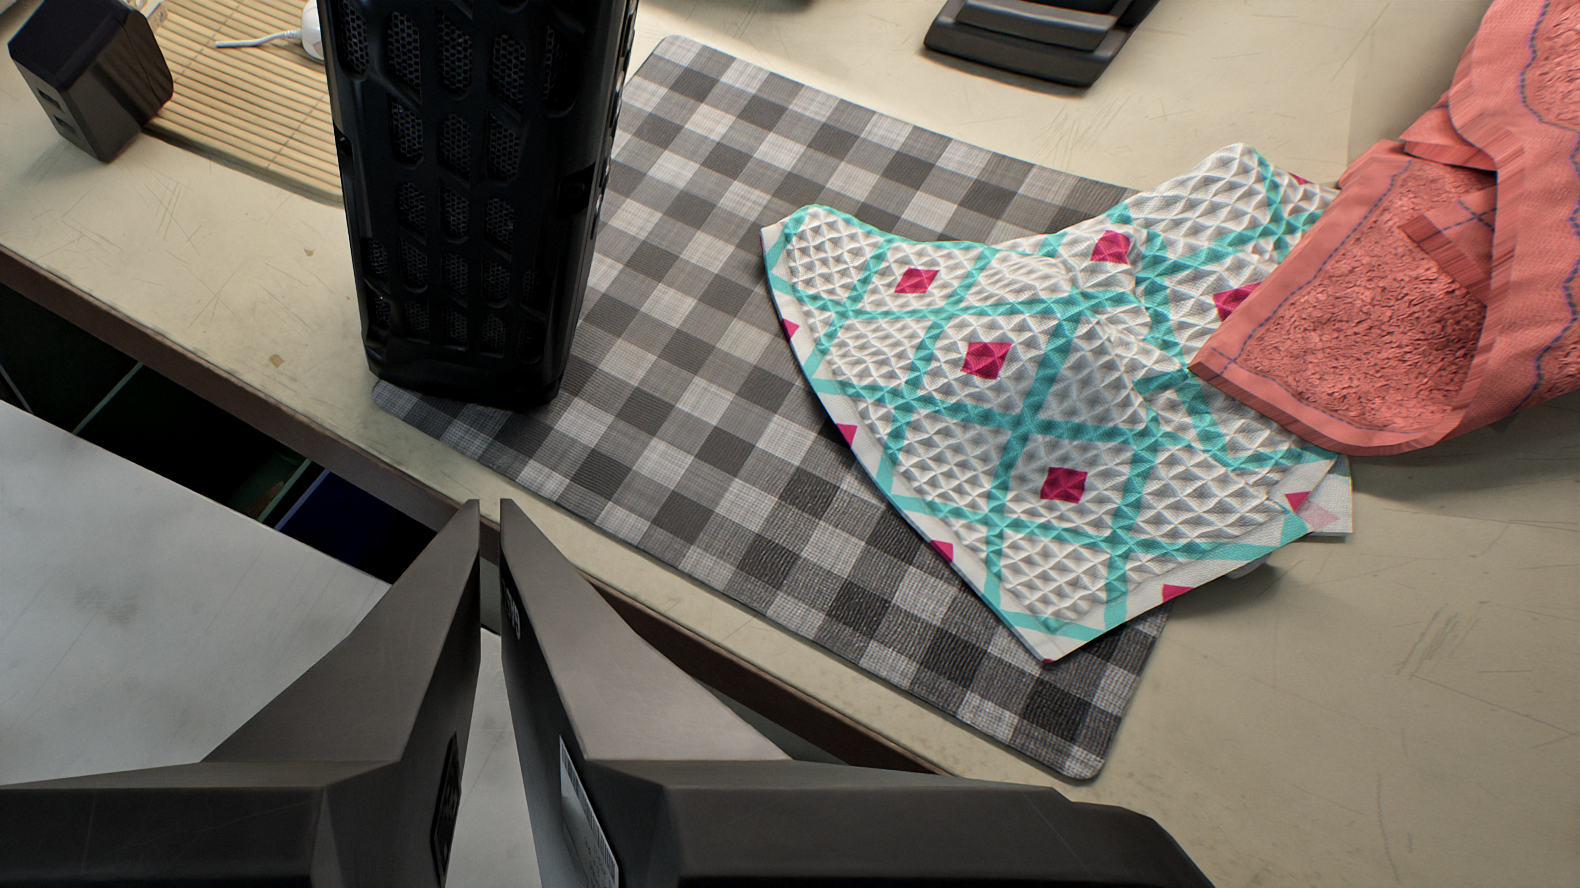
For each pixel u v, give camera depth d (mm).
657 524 384
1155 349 382
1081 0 468
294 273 439
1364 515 387
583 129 282
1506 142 408
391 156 301
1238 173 415
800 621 367
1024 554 376
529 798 110
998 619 367
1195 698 357
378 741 77
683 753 75
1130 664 360
